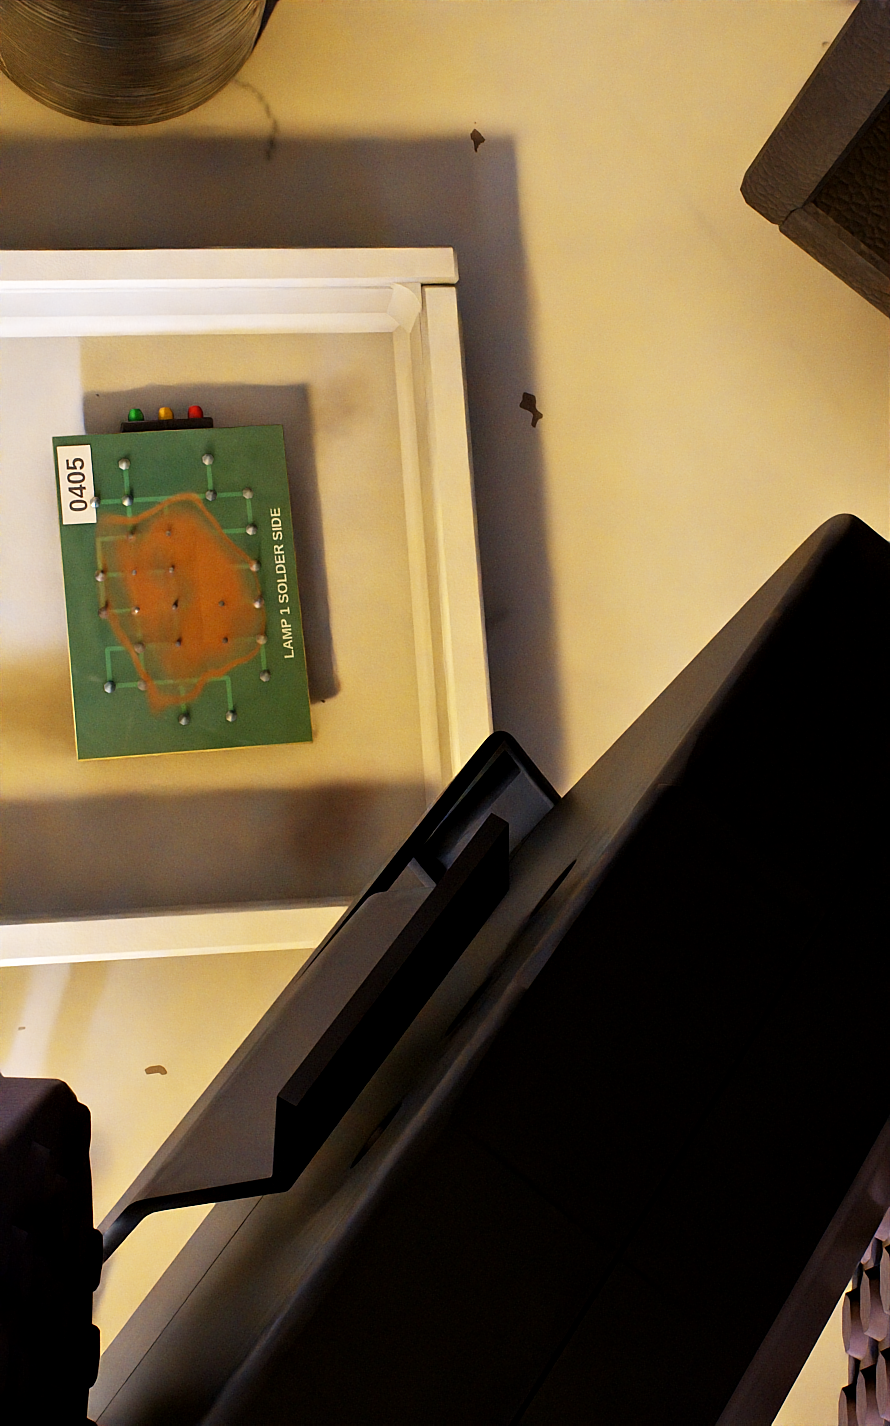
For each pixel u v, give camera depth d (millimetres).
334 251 491
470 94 530
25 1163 86
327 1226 82
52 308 492
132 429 491
